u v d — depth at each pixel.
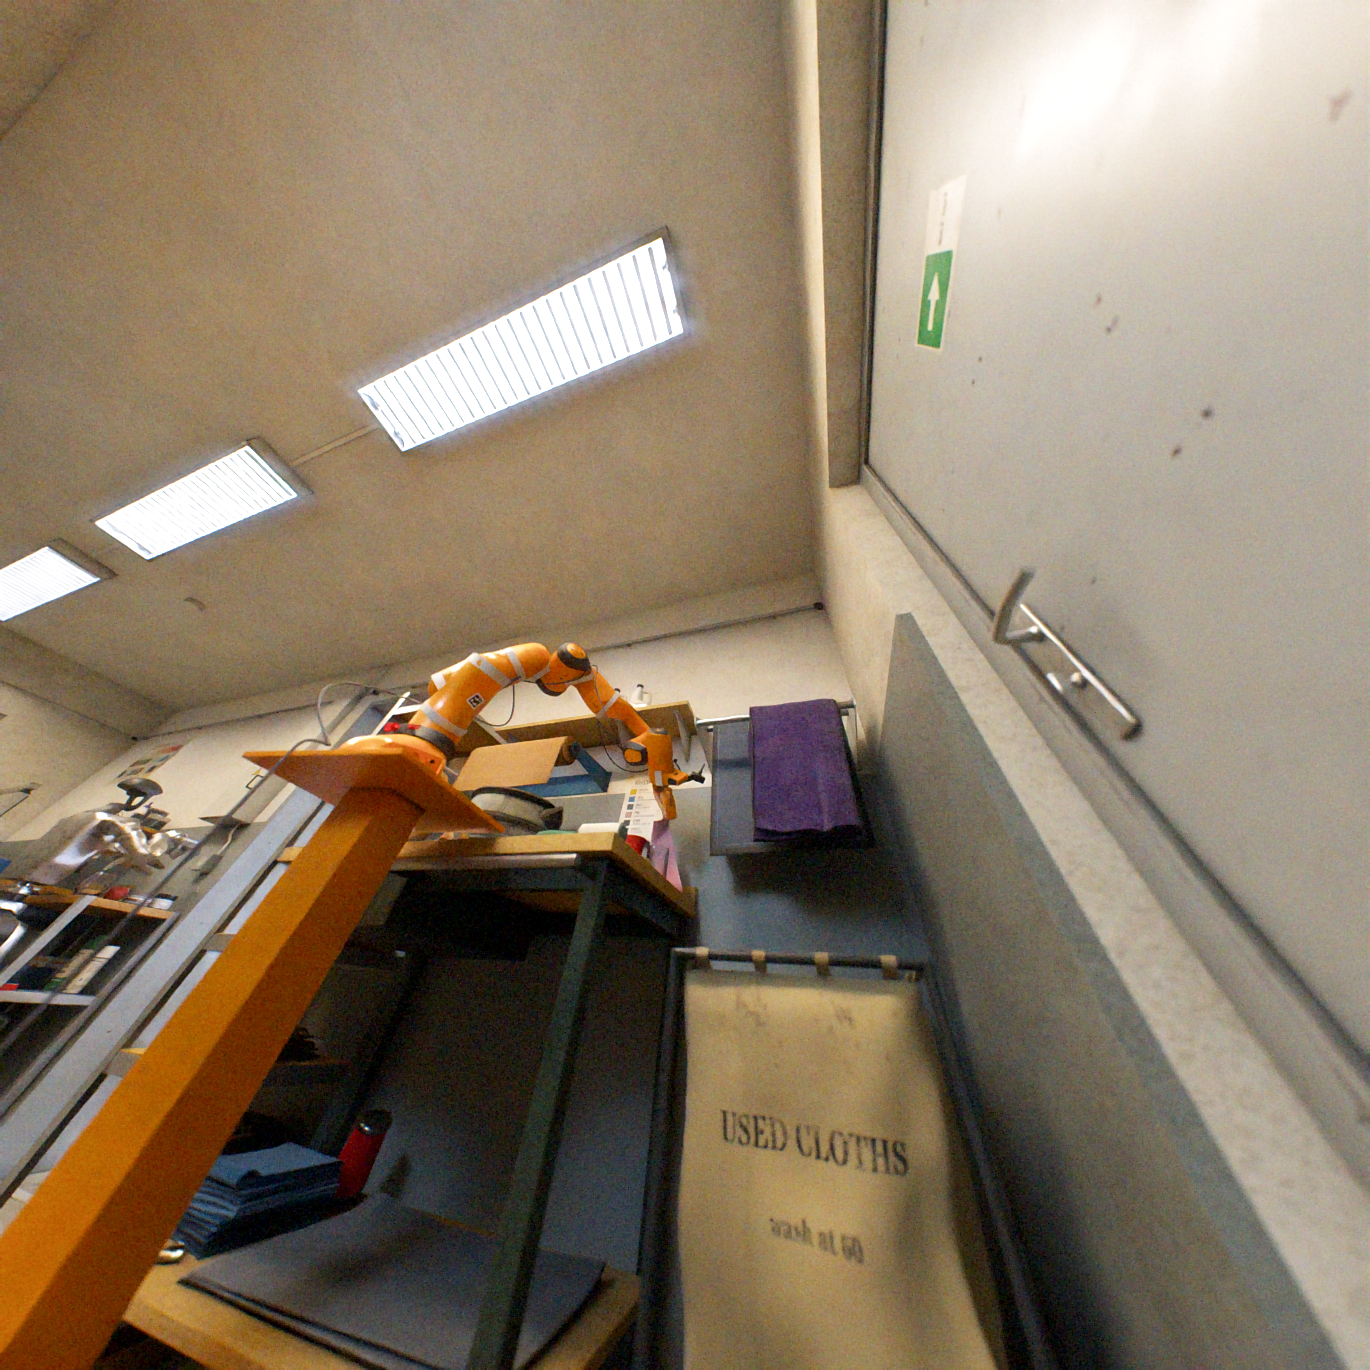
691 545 2.176
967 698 0.625
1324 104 0.221
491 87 1.138
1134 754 0.412
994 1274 0.636
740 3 1.017
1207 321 0.291
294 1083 0.990
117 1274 0.391
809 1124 0.522
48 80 1.182
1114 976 0.372
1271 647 0.282
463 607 2.643
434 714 0.837
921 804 0.831
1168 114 0.295
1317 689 0.261
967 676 0.653
